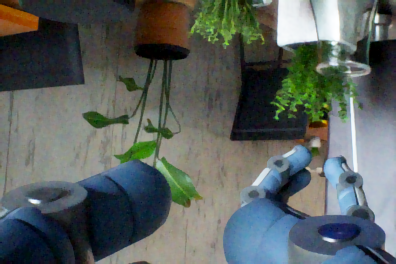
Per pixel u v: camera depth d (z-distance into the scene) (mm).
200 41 4176
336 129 1319
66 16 479
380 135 1268
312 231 141
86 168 3442
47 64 2761
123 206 141
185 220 4022
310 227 143
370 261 126
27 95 3171
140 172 149
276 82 4243
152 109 3830
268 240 146
